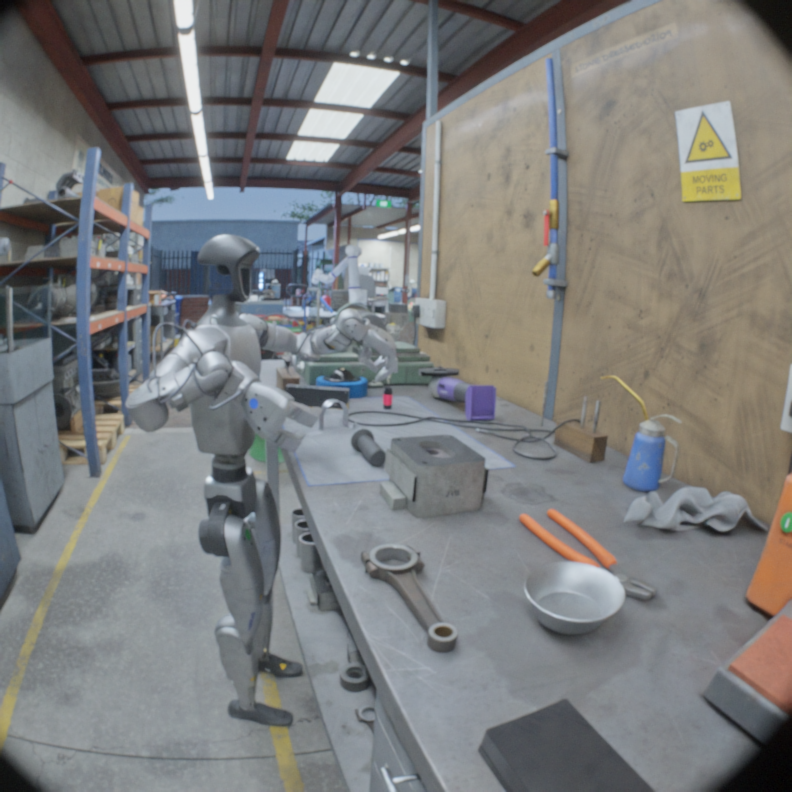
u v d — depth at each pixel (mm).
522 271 1335
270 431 804
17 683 961
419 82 4445
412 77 4280
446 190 1780
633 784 188
